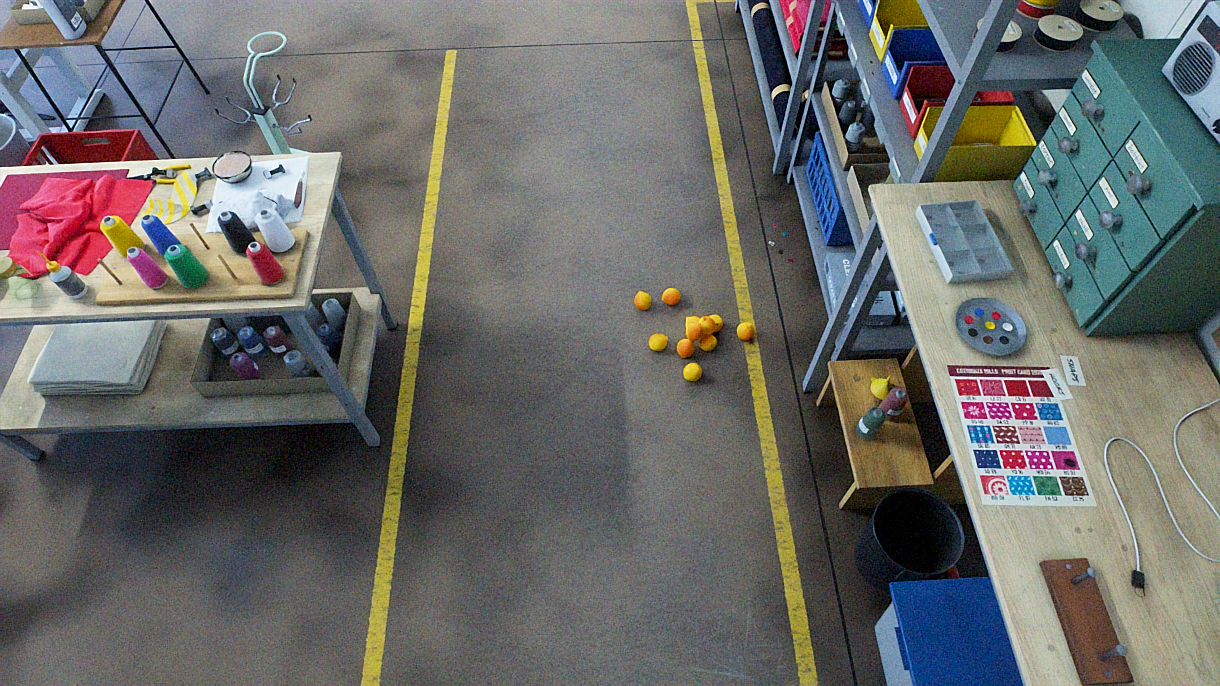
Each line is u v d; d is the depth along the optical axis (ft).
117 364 7.260
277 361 7.523
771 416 7.949
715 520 7.314
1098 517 4.261
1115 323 4.837
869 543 6.546
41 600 6.915
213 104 10.914
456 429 7.895
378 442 7.735
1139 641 3.879
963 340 4.954
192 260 5.427
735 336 8.527
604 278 9.014
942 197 5.688
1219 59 4.029
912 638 5.753
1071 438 4.543
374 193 9.850
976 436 4.557
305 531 7.283
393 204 9.735
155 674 6.551
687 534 7.238
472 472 7.620
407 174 10.044
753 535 7.226
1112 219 4.471
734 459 7.676
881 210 5.616
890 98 6.752
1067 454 4.483
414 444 7.801
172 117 10.763
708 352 8.409
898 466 6.806
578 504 7.419
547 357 8.390
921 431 7.833
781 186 9.856
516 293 8.899
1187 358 4.859
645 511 7.373
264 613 6.846
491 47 11.601
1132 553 4.141
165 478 7.604
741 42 11.620
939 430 7.837
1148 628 3.914
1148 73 4.468
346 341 7.408
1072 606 3.935
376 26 11.952
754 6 11.166
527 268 9.112
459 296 8.881
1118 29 5.385
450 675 6.541
